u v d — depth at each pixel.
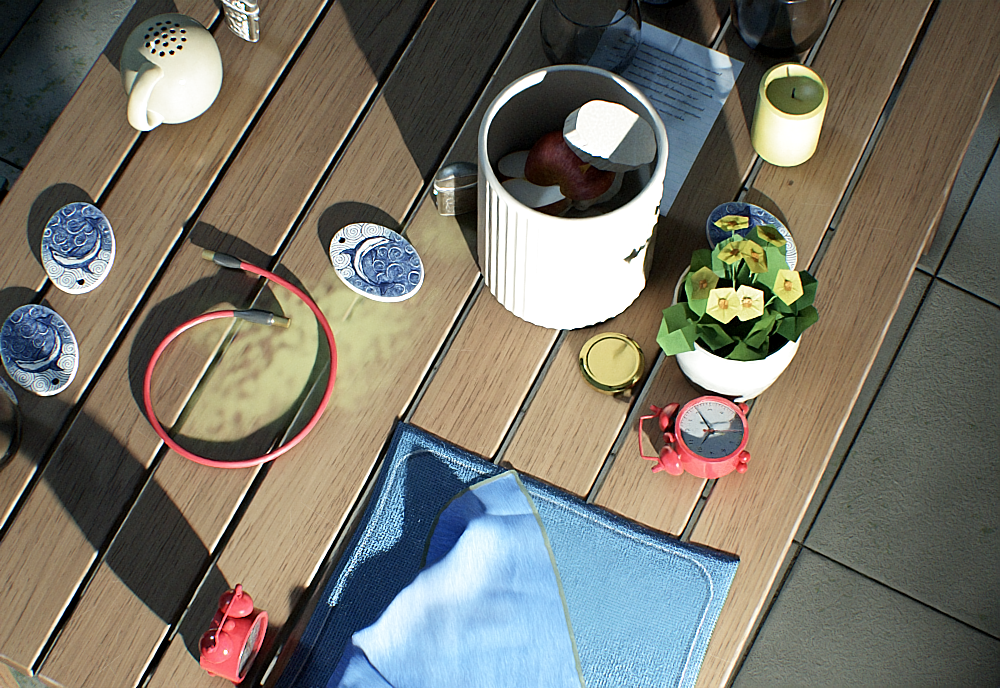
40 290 1.965
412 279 1.965
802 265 1.982
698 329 1.825
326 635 1.826
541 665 1.817
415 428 1.908
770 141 1.996
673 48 2.080
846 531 2.672
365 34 2.082
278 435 1.907
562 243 1.818
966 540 2.668
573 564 1.856
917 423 2.734
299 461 1.895
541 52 2.076
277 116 2.042
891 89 2.066
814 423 1.916
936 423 2.735
